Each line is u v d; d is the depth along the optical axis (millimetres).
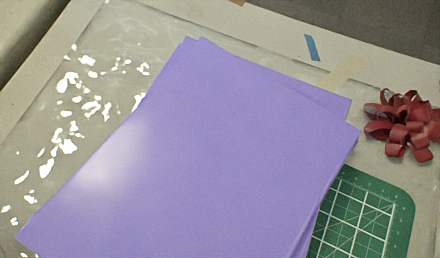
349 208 356
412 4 1496
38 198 340
